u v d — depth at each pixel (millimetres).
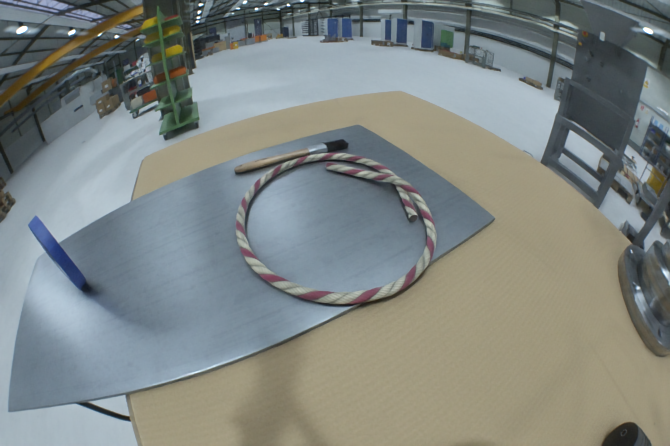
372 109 595
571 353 152
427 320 209
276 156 390
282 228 288
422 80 4771
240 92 4213
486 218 295
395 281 227
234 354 181
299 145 437
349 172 357
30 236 1460
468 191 346
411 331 202
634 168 2508
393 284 223
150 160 462
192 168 413
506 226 292
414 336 199
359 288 230
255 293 226
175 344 180
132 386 139
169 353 173
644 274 151
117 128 4018
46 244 134
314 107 611
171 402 143
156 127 3334
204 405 148
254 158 410
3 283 839
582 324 171
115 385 133
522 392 141
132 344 171
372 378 174
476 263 252
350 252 262
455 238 272
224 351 182
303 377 175
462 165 401
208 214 309
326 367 182
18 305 769
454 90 4323
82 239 273
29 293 170
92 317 180
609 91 1099
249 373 175
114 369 145
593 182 2058
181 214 311
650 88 2652
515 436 112
